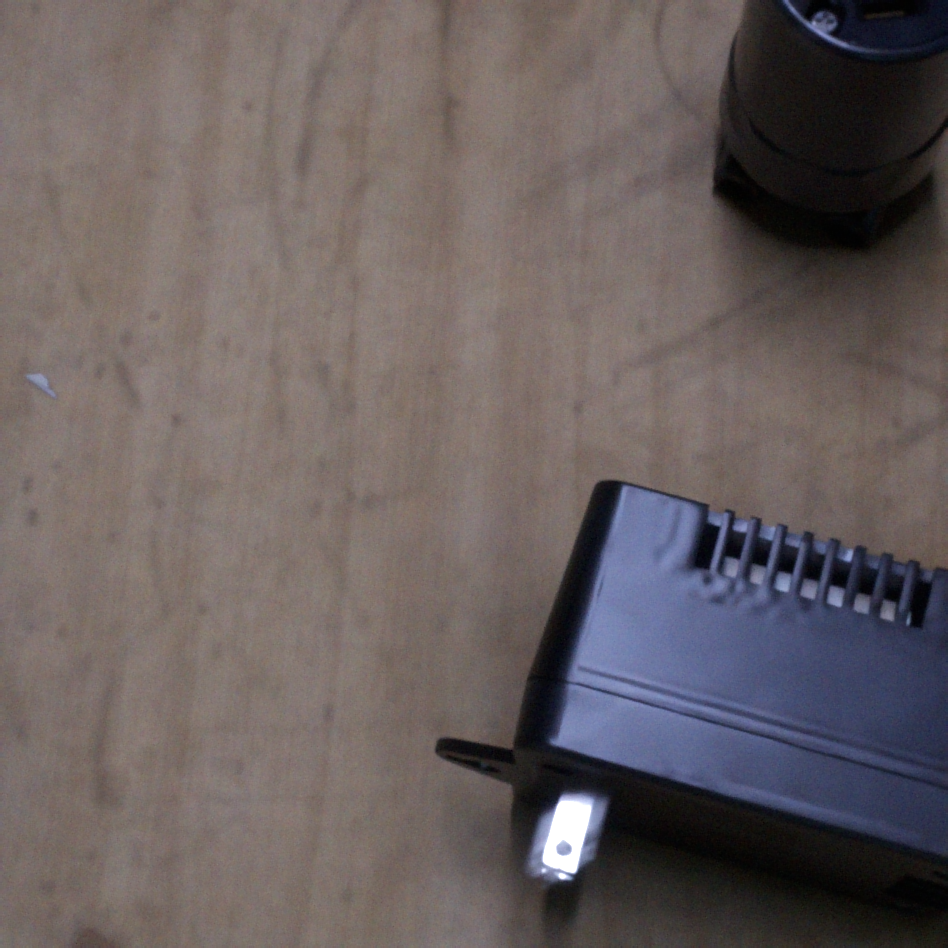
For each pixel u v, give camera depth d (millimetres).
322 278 506
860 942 453
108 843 459
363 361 499
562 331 502
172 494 487
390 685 472
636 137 520
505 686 472
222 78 524
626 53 528
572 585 410
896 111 454
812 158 473
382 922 454
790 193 487
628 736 399
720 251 509
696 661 404
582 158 518
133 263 507
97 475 488
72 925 453
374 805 463
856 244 506
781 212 513
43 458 489
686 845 452
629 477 489
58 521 484
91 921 453
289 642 475
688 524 413
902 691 402
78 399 495
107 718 469
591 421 494
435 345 500
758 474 490
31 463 489
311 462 490
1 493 486
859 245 505
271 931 453
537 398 496
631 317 503
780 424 494
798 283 507
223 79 524
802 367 499
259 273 506
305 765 465
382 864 458
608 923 454
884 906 452
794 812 395
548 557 482
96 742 467
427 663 474
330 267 507
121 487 487
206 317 502
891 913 456
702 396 496
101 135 518
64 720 468
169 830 460
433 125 520
